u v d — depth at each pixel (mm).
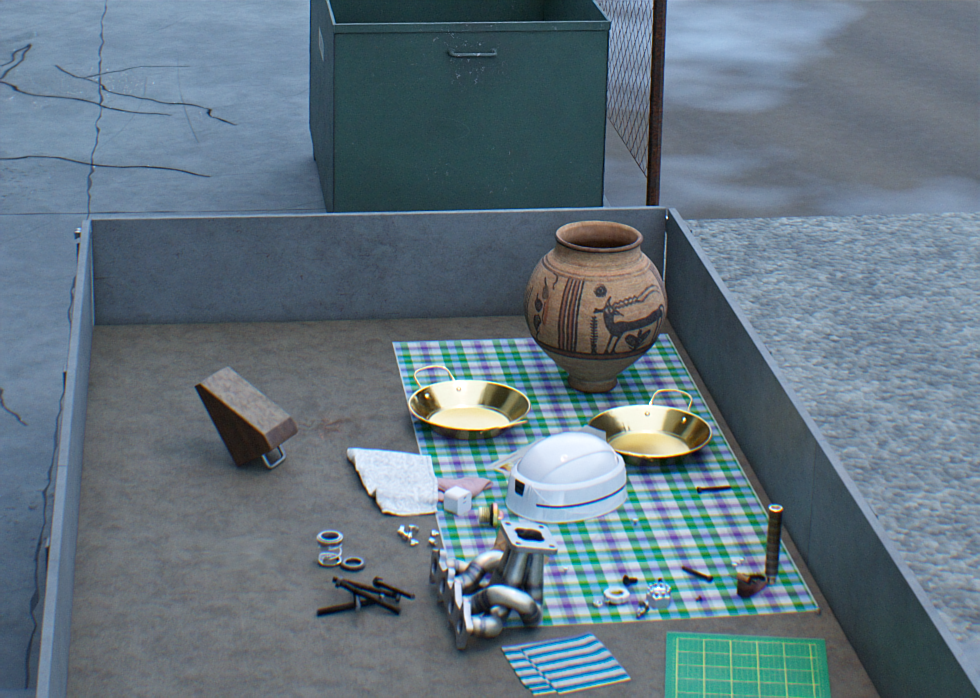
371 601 4389
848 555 4312
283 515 4782
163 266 5777
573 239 5486
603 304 5279
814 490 4550
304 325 5826
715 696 4097
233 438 4981
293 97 9708
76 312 5112
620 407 5243
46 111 9417
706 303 5489
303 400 5368
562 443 4832
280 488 4907
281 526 4732
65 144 8987
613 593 4464
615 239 5492
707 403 5401
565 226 5461
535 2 8914
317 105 8438
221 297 5817
